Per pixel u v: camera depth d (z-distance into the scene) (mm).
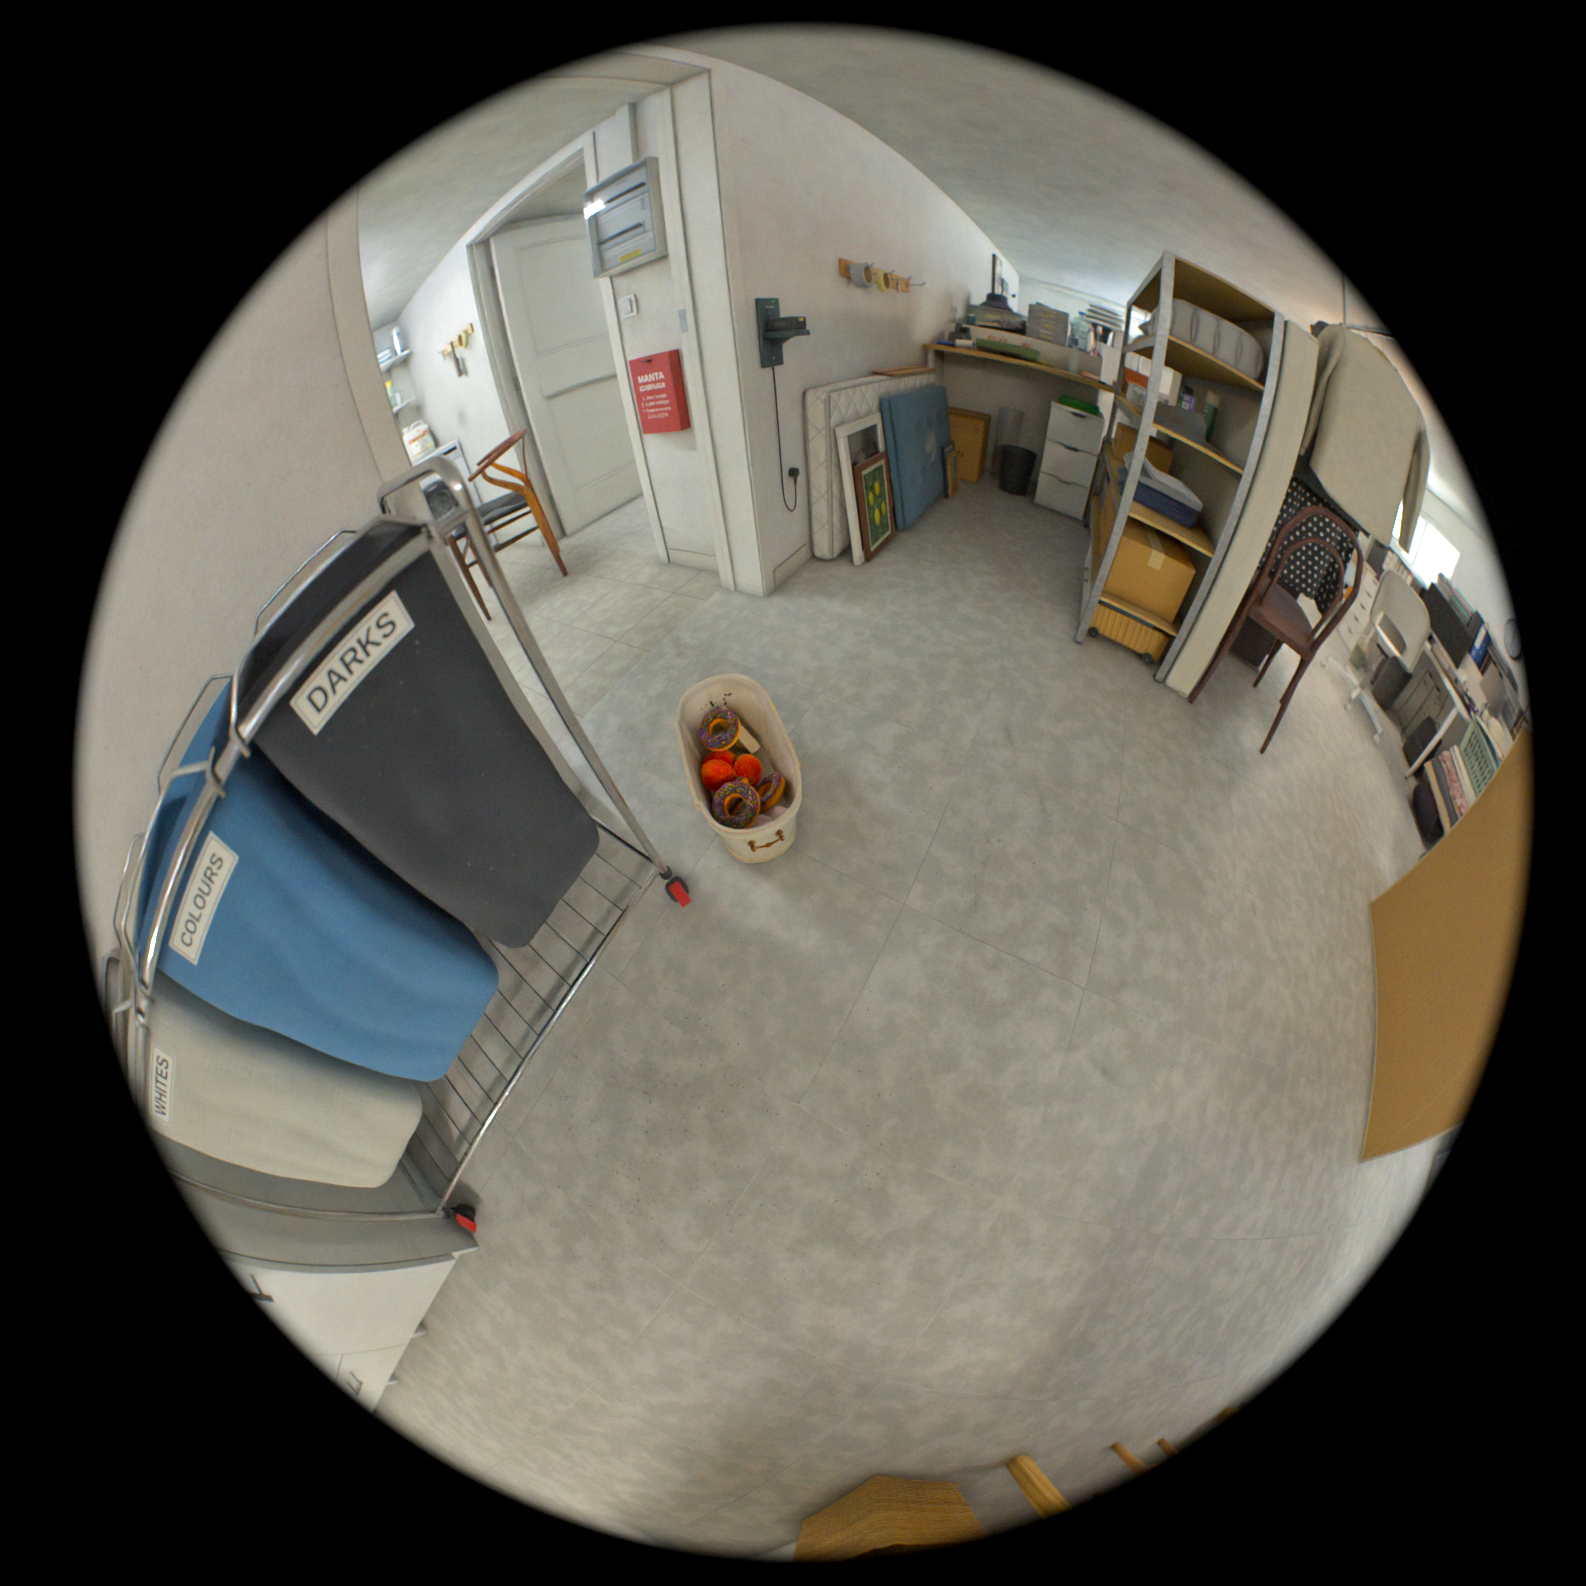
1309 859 845
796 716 1255
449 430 1717
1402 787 894
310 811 329
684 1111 720
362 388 257
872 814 1068
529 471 1806
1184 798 1027
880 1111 709
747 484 1259
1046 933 872
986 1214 566
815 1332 447
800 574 1695
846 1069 760
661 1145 680
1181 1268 353
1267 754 1094
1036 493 2135
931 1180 623
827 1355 410
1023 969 836
